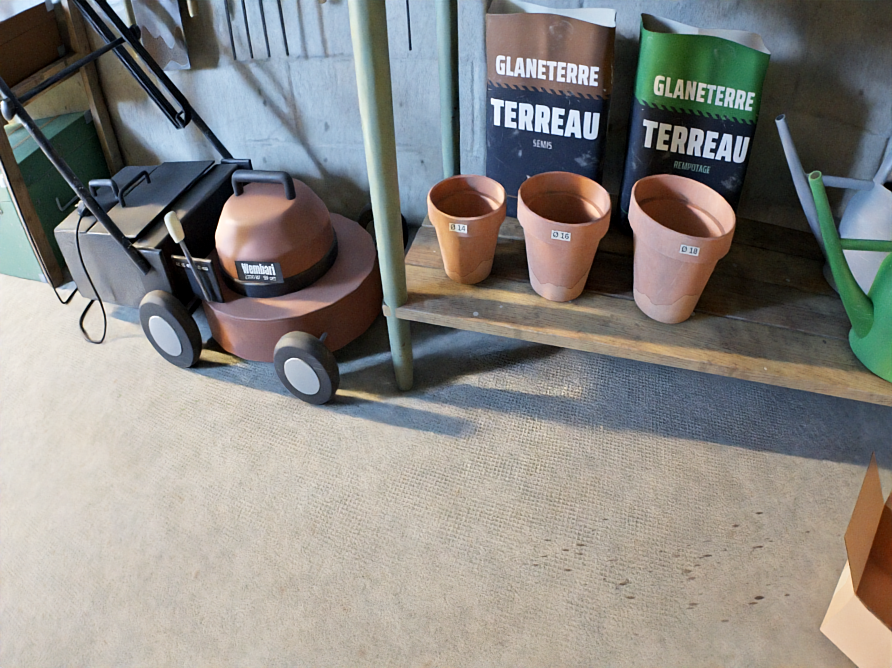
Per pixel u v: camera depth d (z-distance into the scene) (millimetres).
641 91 810
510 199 1003
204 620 675
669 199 808
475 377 992
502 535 763
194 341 981
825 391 684
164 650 638
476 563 734
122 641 641
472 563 734
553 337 794
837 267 643
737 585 661
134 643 641
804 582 642
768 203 1026
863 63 779
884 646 488
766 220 1050
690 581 678
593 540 743
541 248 784
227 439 912
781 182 986
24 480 840
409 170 1274
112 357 1086
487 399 952
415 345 1061
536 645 643
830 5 750
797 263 893
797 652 574
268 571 733
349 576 727
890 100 790
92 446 903
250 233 942
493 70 875
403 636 663
